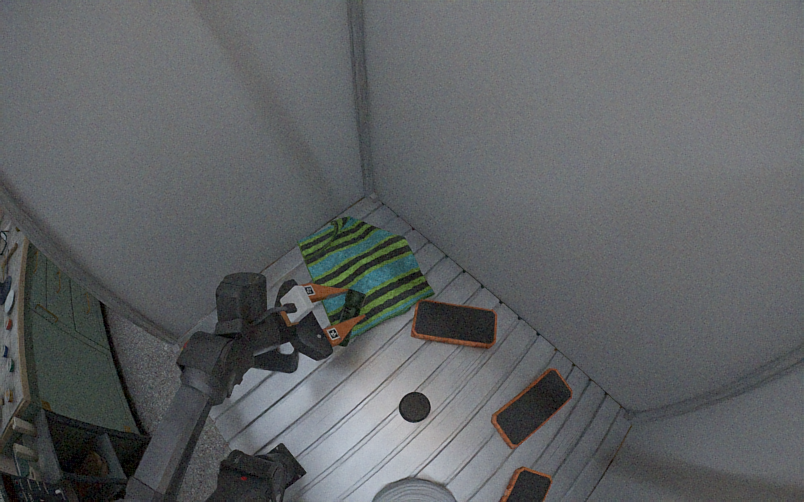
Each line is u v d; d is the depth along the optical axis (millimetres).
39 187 206
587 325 495
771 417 135
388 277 676
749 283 202
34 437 381
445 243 713
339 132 624
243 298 334
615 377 499
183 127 367
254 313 356
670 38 163
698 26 130
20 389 396
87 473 607
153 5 212
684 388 354
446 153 527
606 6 193
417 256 738
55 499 253
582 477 449
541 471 468
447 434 522
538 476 446
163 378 1332
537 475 448
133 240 395
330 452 499
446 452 502
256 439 500
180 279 526
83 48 170
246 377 569
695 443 267
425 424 544
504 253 571
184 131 372
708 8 109
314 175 652
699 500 169
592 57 245
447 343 623
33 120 156
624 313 409
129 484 143
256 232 624
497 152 440
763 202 156
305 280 699
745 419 188
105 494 611
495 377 582
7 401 318
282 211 647
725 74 135
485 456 495
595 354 517
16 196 173
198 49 307
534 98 336
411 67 452
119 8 177
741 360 235
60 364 744
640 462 370
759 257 180
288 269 714
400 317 654
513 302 642
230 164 476
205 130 400
